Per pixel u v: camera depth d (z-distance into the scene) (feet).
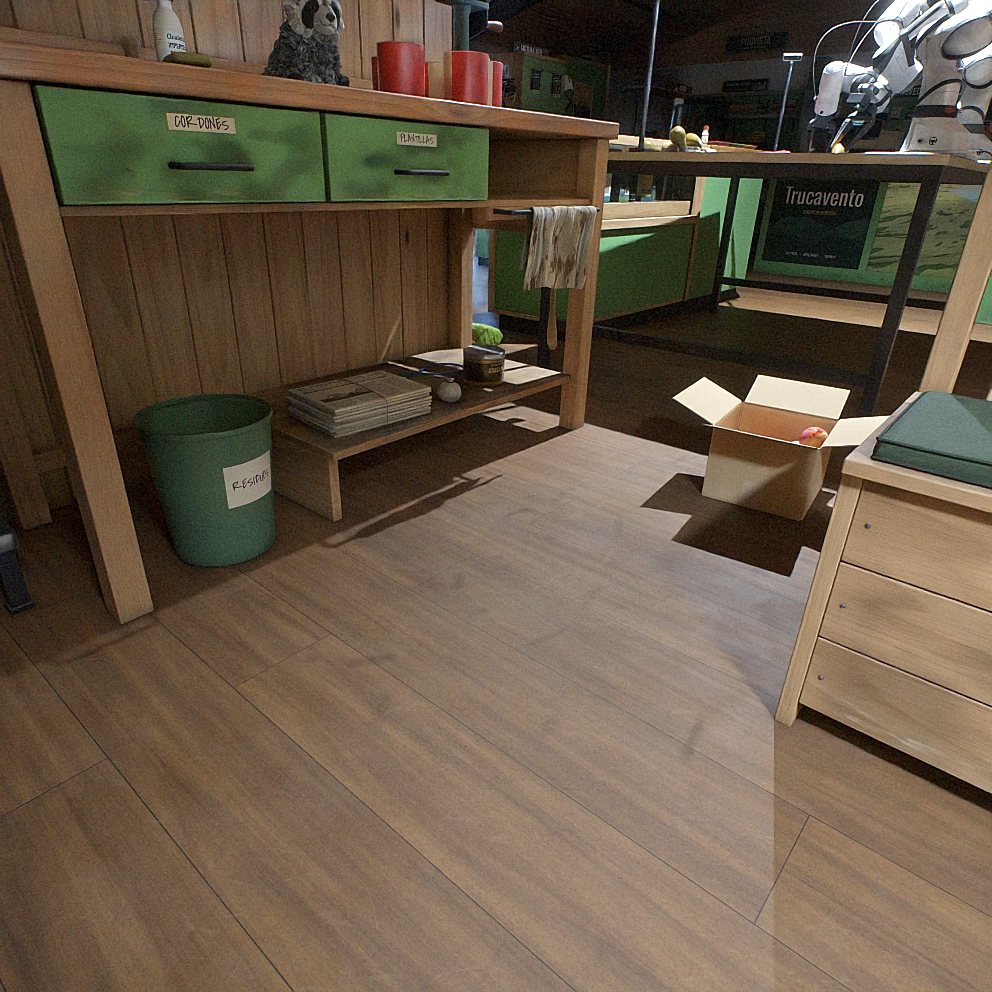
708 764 3.113
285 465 5.356
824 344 11.272
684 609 4.228
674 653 3.834
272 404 5.807
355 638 3.878
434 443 6.688
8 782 2.918
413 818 2.811
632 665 3.730
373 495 5.584
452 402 5.994
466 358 6.429
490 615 4.115
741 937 2.406
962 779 2.861
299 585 4.353
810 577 4.611
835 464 6.476
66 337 3.259
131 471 5.588
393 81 4.555
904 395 8.667
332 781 2.969
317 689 3.490
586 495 5.696
